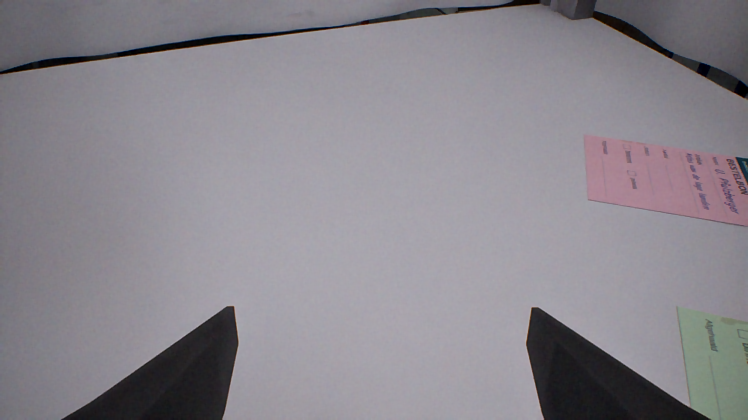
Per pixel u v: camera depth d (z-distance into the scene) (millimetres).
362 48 666
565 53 656
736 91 817
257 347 313
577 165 463
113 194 430
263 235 391
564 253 376
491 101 555
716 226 398
